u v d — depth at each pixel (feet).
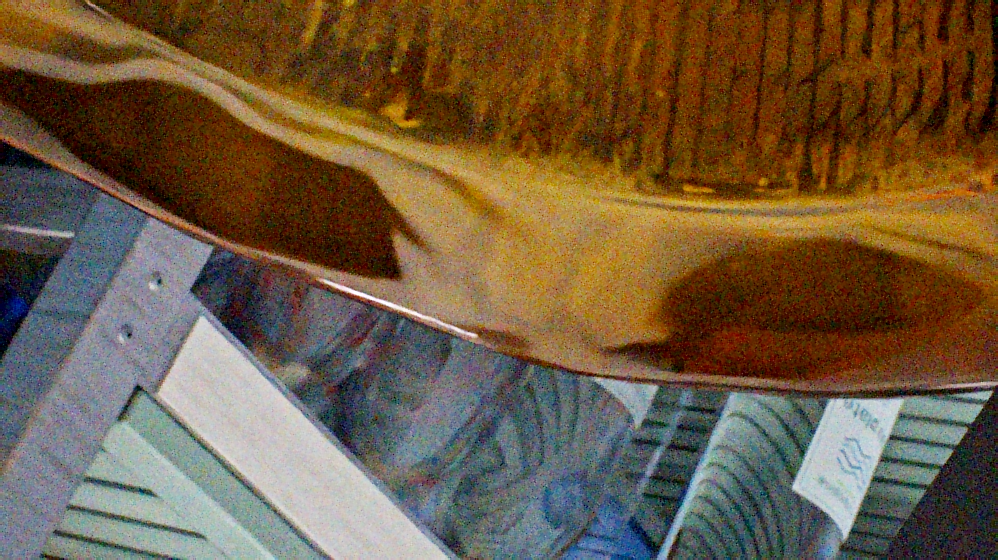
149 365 2.543
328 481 2.763
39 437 2.420
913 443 4.737
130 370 2.505
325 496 2.762
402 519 2.868
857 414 3.841
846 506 3.821
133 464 2.616
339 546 2.787
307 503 2.740
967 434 0.327
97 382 2.472
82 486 2.789
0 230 2.674
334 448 2.766
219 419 2.622
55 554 3.114
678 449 5.269
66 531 2.990
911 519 0.337
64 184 2.653
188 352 2.578
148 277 2.513
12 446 2.404
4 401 2.449
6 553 2.401
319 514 2.757
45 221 2.631
